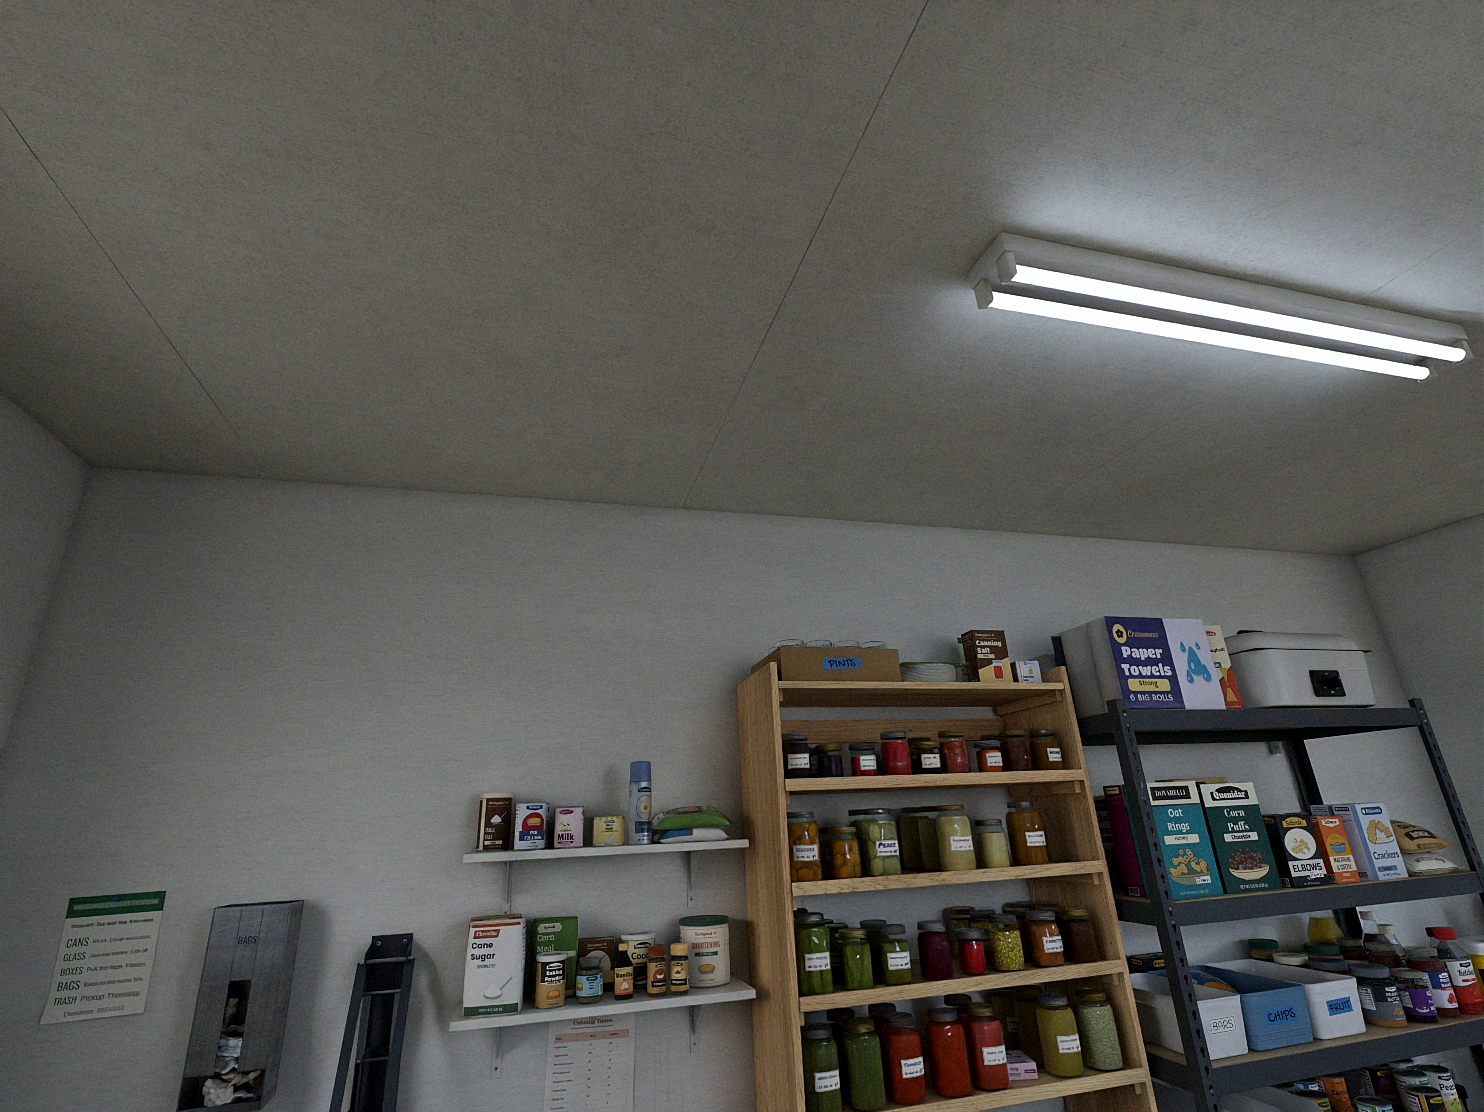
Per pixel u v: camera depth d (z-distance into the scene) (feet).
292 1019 5.399
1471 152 3.847
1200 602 9.310
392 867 5.920
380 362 5.169
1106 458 7.110
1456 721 9.139
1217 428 6.629
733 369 5.440
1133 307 4.743
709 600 7.511
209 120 3.375
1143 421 6.449
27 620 5.701
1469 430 6.874
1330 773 8.872
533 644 6.871
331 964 5.582
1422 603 9.569
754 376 5.538
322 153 3.568
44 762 5.554
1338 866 6.642
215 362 5.082
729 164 3.737
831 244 4.292
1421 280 4.809
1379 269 4.691
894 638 7.929
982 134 3.632
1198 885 6.218
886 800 7.242
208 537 6.447
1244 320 4.680
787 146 3.651
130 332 4.743
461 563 6.966
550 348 5.106
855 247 4.323
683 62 3.222
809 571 7.947
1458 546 9.220
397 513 6.974
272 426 5.901
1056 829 6.949
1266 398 6.164
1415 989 6.398
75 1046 5.026
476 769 6.351
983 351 5.361
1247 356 5.563
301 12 2.951
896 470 7.160
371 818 6.005
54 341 4.791
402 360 5.159
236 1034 5.272
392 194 3.817
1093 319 4.612
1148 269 4.493
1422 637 9.548
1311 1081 6.458
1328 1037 6.038
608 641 7.074
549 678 6.798
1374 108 3.576
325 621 6.456
